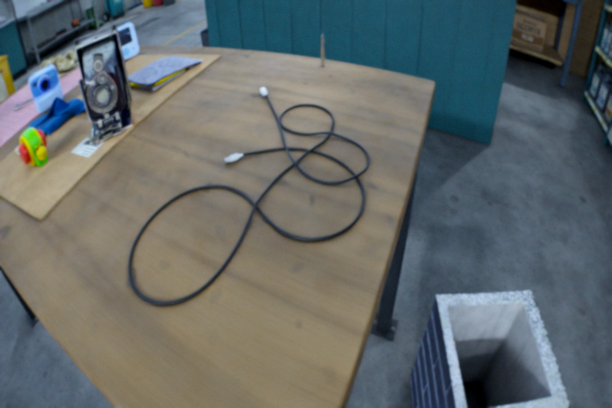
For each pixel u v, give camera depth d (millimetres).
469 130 2111
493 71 1847
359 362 341
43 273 393
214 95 743
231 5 2423
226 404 289
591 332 1113
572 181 1819
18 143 690
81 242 435
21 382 1028
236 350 328
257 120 647
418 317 1265
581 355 1055
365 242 423
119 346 326
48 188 528
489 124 2022
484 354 964
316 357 321
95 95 608
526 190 1766
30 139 556
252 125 635
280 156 559
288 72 812
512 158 1990
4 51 3854
